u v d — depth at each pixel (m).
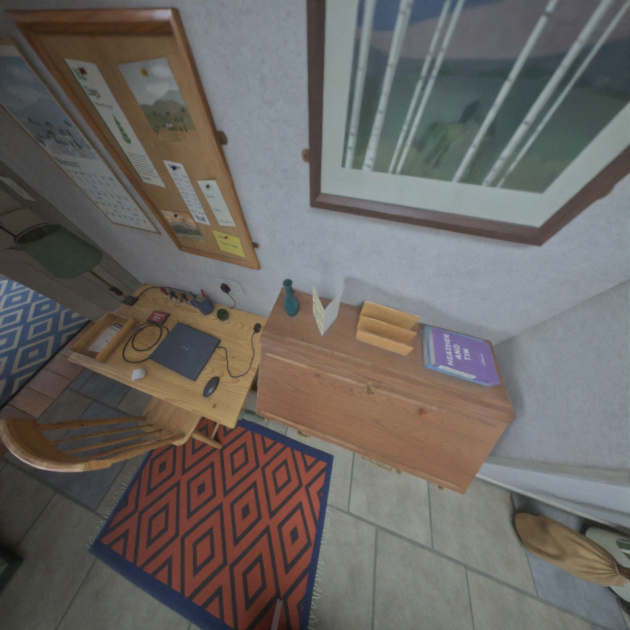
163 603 0.937
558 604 0.948
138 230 0.760
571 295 0.433
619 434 0.347
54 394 1.481
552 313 0.484
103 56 0.342
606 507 0.688
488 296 0.502
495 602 0.950
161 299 1.074
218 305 1.053
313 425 0.662
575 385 0.421
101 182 0.601
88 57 0.350
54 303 1.975
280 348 0.608
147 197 0.585
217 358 0.880
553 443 0.439
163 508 1.125
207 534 1.067
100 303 1.500
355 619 0.918
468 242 0.410
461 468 0.569
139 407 1.435
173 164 0.468
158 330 0.961
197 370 0.824
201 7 0.269
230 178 0.451
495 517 1.119
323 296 0.727
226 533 1.070
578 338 0.433
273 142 0.374
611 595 0.964
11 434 0.555
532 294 0.460
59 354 1.667
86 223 0.841
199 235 0.652
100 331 0.948
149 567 1.000
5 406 1.431
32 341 1.729
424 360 0.570
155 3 0.279
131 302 1.045
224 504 1.137
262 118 0.349
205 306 0.966
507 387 0.576
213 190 0.492
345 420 0.624
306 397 0.636
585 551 0.827
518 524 1.072
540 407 0.479
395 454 0.613
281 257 0.627
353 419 0.615
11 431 0.562
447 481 0.590
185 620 0.913
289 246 0.578
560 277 0.409
